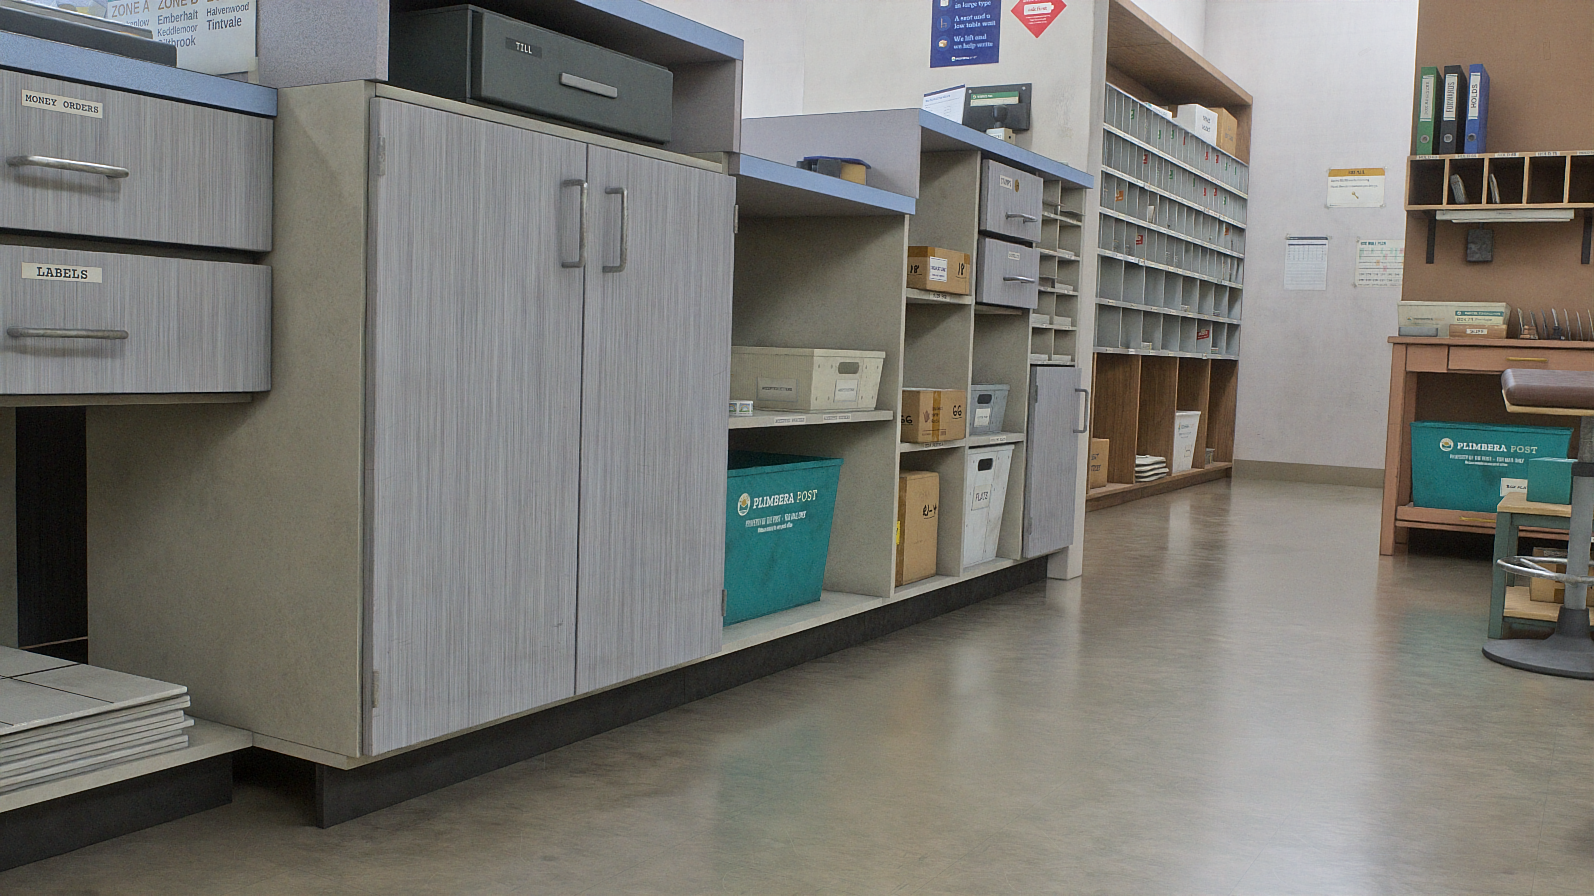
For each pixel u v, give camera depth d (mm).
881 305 2881
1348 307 7286
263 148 1675
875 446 2904
